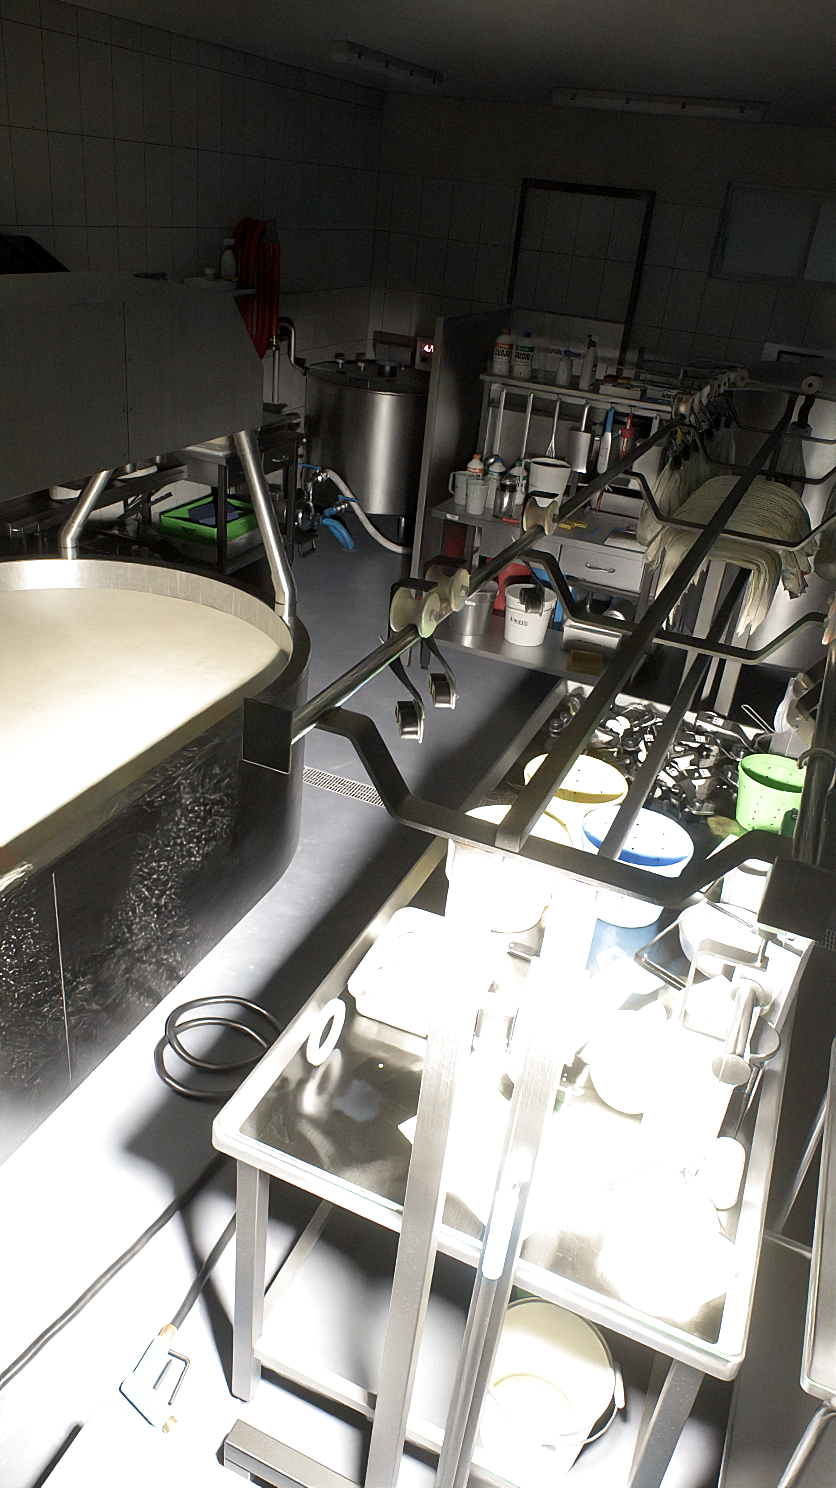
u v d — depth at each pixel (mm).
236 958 3456
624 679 1600
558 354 7760
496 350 5183
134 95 5237
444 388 5146
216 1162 2720
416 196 7746
